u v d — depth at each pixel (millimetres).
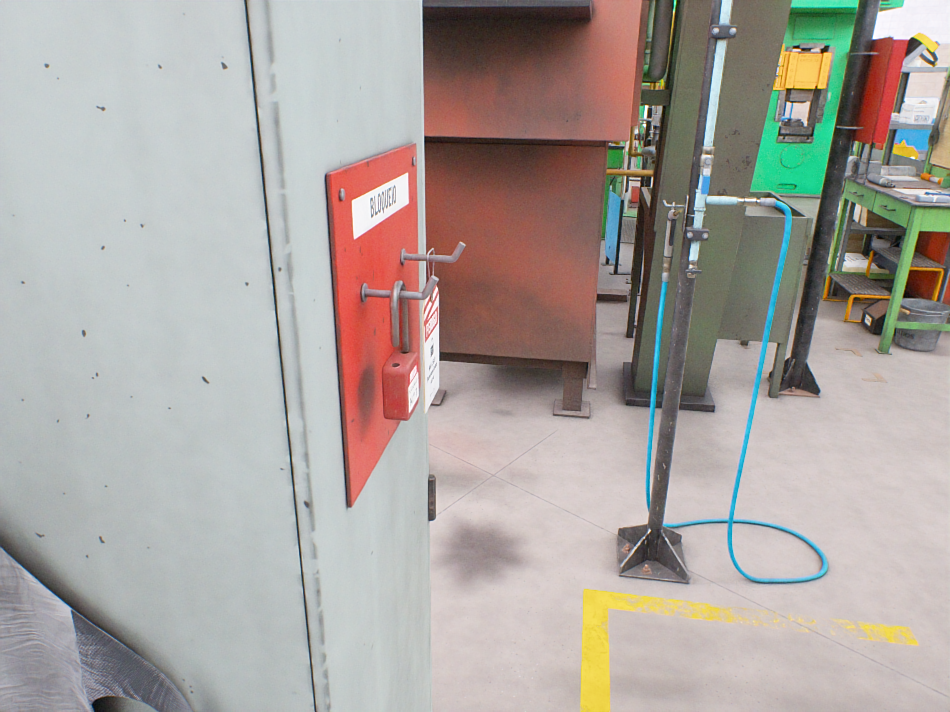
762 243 3257
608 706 1791
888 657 1954
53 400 447
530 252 2965
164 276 401
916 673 1902
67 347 430
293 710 516
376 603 617
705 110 1798
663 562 2293
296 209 388
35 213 400
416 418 723
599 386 3641
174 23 349
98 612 511
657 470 2200
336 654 515
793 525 2527
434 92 2206
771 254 3268
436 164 2894
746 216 3225
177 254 395
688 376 3380
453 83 2187
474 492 2703
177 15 347
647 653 1958
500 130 2216
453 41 2143
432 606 2121
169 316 410
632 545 2395
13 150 388
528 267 2990
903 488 2764
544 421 3265
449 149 2863
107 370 432
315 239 419
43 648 526
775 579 2233
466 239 2989
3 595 498
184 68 356
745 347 4190
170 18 348
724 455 2990
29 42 364
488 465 2891
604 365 3906
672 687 1850
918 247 5007
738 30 2438
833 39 8905
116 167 382
